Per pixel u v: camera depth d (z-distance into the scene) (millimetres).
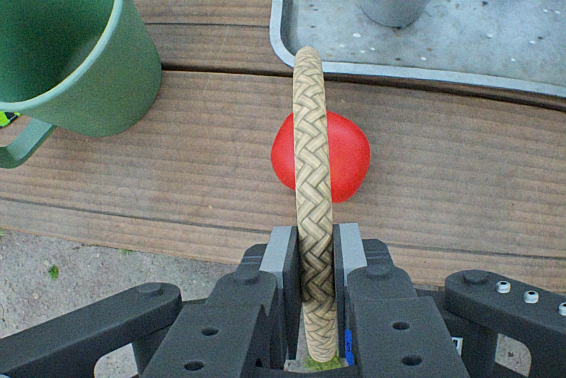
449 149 341
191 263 1115
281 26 346
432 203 336
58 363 70
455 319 83
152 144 361
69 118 292
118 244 352
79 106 280
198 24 373
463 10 354
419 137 344
